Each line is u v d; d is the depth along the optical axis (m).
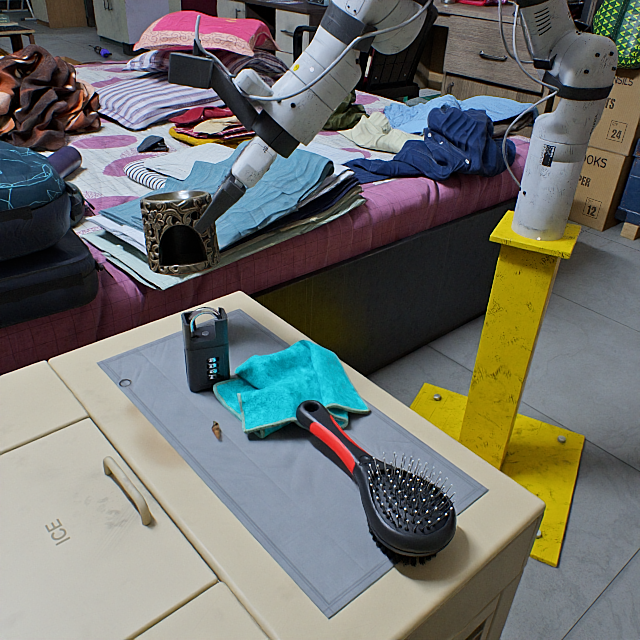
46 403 0.712
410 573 0.543
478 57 2.777
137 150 1.683
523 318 1.165
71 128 1.771
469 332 1.910
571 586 1.172
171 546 0.557
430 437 0.691
